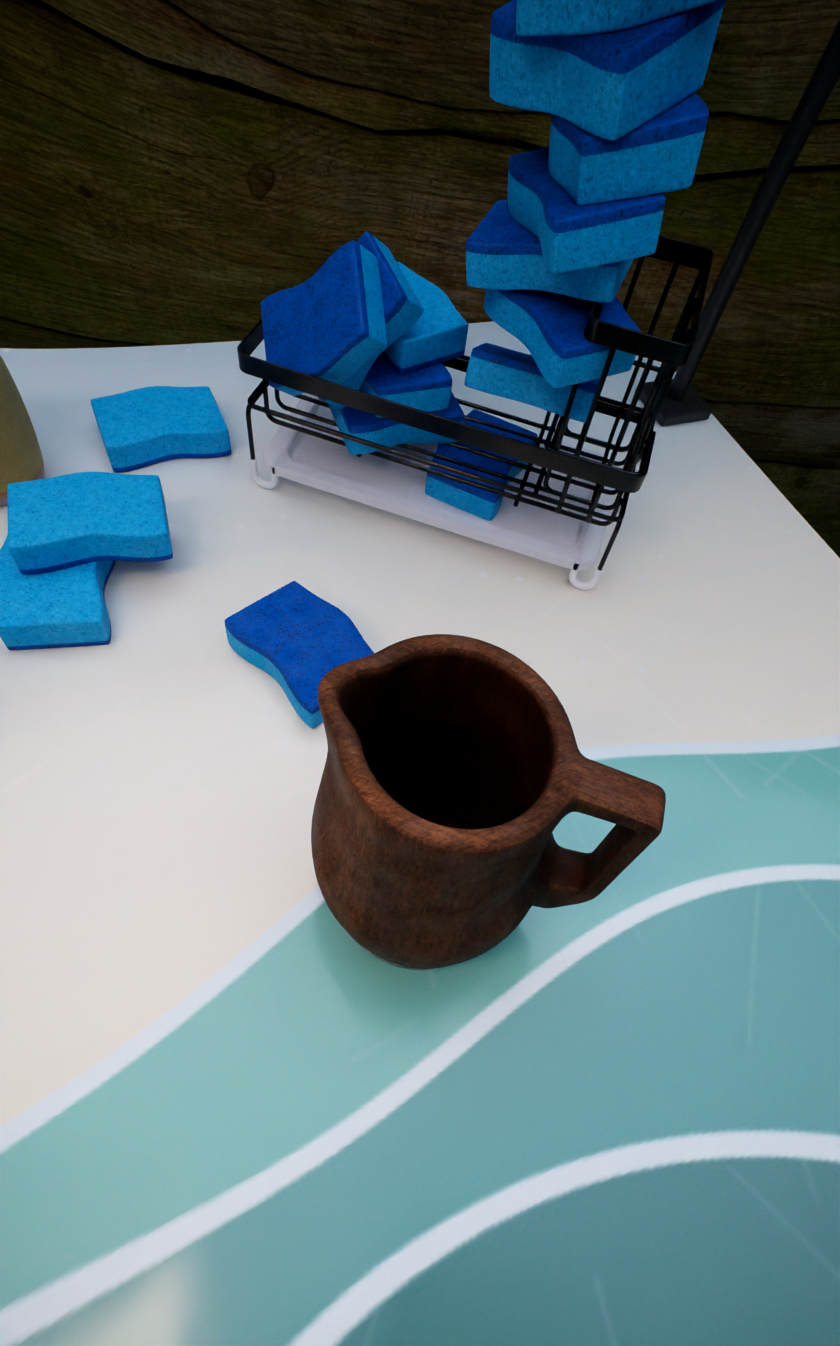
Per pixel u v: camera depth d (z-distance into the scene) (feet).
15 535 1.626
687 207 3.611
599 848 1.196
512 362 1.756
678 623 1.989
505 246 1.524
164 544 1.718
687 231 3.685
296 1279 1.130
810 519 5.231
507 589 1.979
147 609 1.781
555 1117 1.281
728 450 2.471
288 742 1.624
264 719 1.650
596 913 1.495
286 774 1.579
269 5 3.070
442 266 3.745
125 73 3.251
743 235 2.133
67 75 3.276
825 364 4.257
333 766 1.032
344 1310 1.121
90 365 2.273
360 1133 1.230
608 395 2.566
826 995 1.467
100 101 3.311
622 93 1.253
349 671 1.033
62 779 1.509
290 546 1.963
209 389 2.150
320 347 1.715
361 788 0.939
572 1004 1.389
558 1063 1.329
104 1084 1.227
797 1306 1.211
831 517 5.225
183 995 1.311
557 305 1.600
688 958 1.469
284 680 1.636
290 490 2.085
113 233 3.625
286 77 3.200
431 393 1.901
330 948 1.388
